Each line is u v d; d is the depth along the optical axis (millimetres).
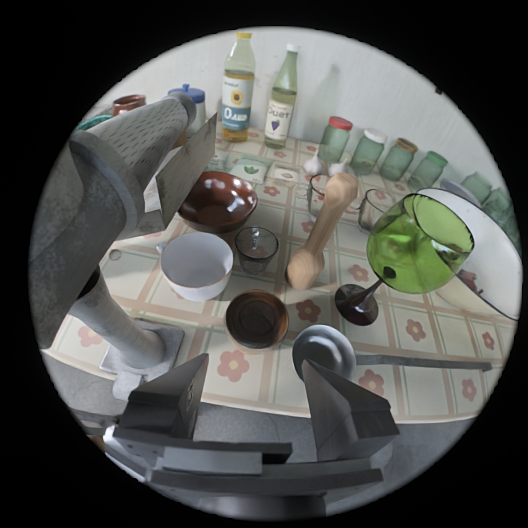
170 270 283
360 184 586
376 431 99
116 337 172
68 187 75
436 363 272
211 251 314
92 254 102
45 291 75
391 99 577
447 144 645
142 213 136
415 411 267
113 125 119
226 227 335
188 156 163
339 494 86
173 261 290
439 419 263
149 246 343
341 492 82
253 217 427
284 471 82
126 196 115
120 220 120
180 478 69
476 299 299
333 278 374
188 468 73
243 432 835
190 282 311
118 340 177
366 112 622
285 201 475
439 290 379
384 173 664
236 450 82
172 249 280
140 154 131
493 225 443
